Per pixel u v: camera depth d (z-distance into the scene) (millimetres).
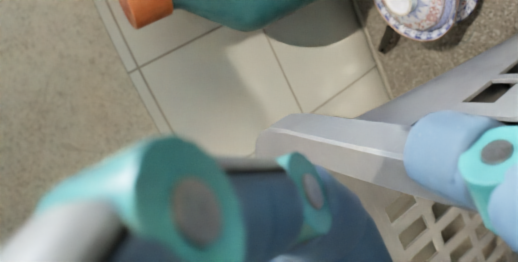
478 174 55
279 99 464
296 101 477
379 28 518
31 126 310
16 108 303
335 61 516
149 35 380
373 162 138
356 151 144
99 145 347
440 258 347
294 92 477
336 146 155
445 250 350
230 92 428
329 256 60
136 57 370
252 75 445
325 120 181
